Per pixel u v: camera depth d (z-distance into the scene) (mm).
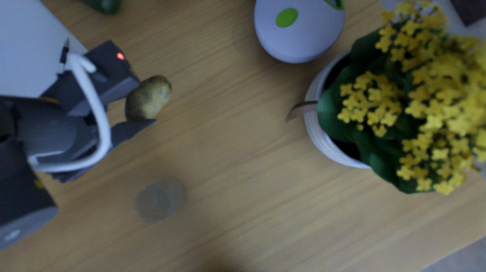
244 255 400
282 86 414
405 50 239
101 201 403
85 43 416
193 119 410
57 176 272
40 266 398
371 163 250
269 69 415
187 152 408
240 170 406
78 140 257
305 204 404
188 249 400
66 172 287
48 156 268
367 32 419
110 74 219
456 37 198
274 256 400
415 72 189
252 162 407
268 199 404
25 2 419
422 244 402
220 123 410
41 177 405
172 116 410
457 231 403
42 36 416
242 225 402
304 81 414
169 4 420
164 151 408
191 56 416
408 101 215
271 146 409
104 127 194
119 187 404
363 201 405
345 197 405
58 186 404
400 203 405
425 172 217
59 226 401
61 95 232
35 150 225
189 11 420
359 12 421
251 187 405
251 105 412
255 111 411
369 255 400
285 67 415
